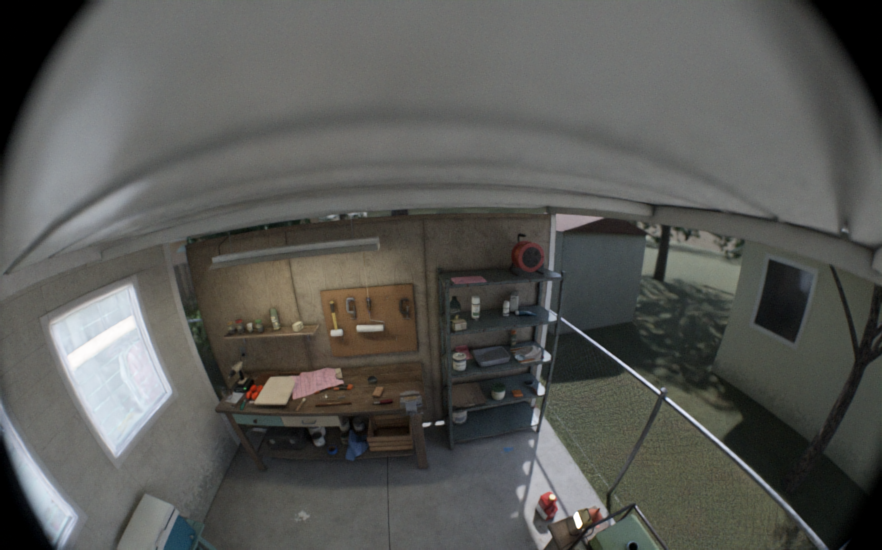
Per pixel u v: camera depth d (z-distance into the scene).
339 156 0.403
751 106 0.080
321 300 2.099
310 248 1.488
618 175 0.519
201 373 1.810
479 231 2.187
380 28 0.095
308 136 0.269
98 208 0.197
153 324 1.277
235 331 1.955
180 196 0.405
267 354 2.174
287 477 1.905
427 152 0.430
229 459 1.886
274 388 1.874
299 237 1.930
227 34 0.061
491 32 0.103
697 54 0.066
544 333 2.634
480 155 0.457
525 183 0.907
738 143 0.147
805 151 0.073
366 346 2.300
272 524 1.395
